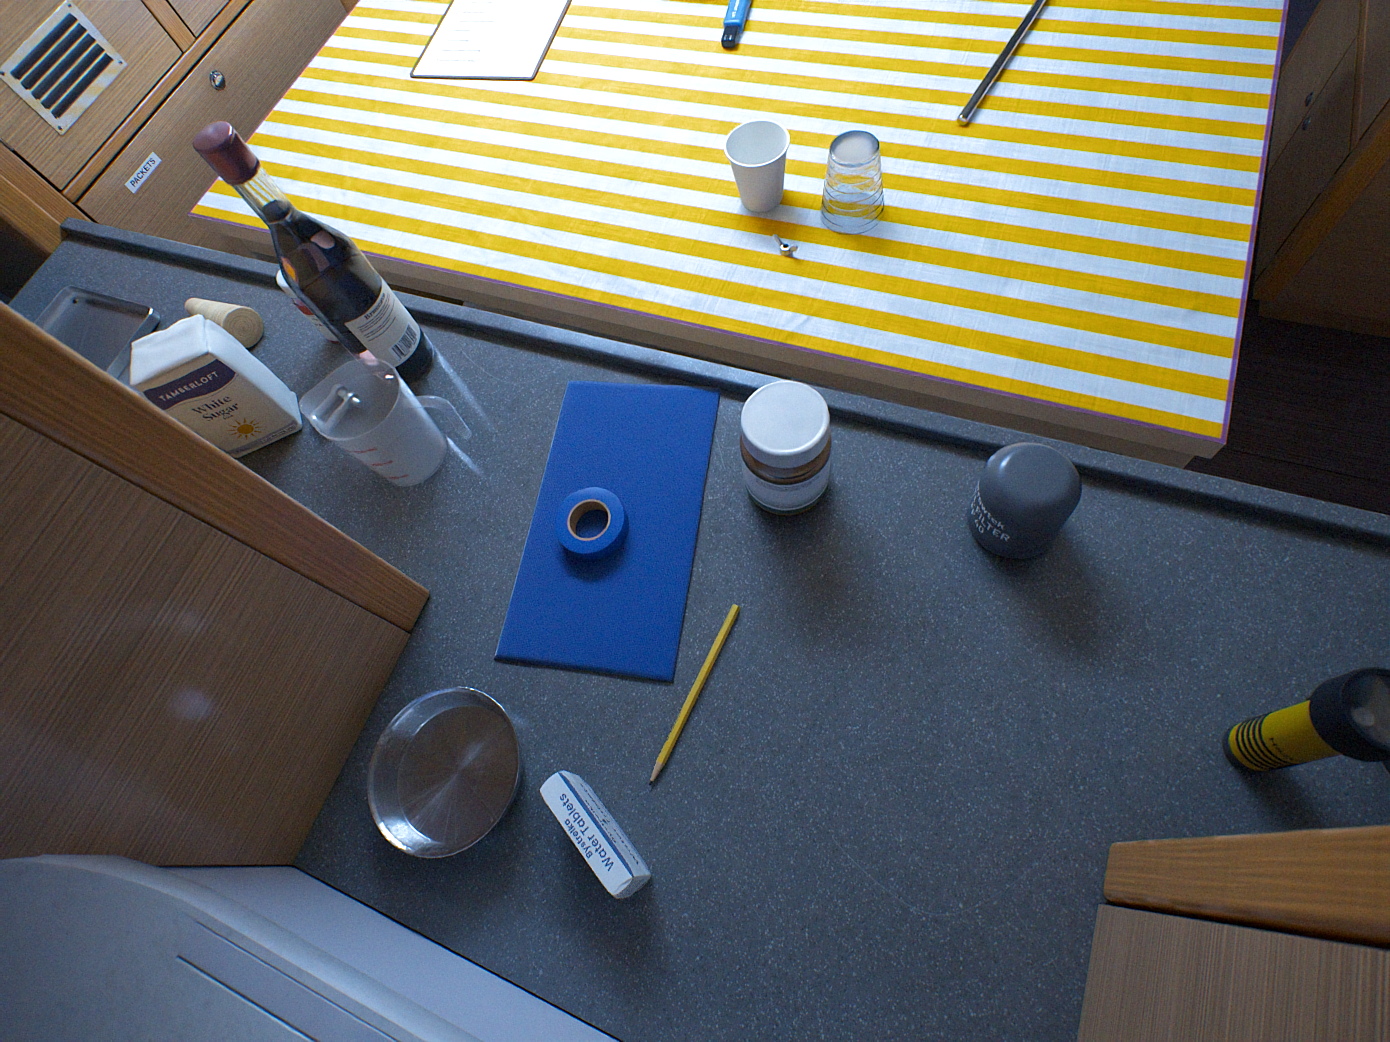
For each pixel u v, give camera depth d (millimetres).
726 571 682
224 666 515
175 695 485
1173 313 808
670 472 732
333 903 587
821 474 642
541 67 1171
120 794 467
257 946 440
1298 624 585
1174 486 633
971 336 837
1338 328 1660
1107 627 607
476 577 722
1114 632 605
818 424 602
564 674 666
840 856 570
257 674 545
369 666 661
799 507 673
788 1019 532
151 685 467
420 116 1170
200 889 477
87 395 389
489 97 1161
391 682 691
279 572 539
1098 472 653
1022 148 940
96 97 1080
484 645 691
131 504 426
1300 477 1541
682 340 964
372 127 1178
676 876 583
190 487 457
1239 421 1612
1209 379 769
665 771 617
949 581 644
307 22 1353
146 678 463
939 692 608
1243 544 617
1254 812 538
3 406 357
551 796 564
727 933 561
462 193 1078
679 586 679
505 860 609
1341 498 1510
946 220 912
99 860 456
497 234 1031
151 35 1126
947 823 567
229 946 443
